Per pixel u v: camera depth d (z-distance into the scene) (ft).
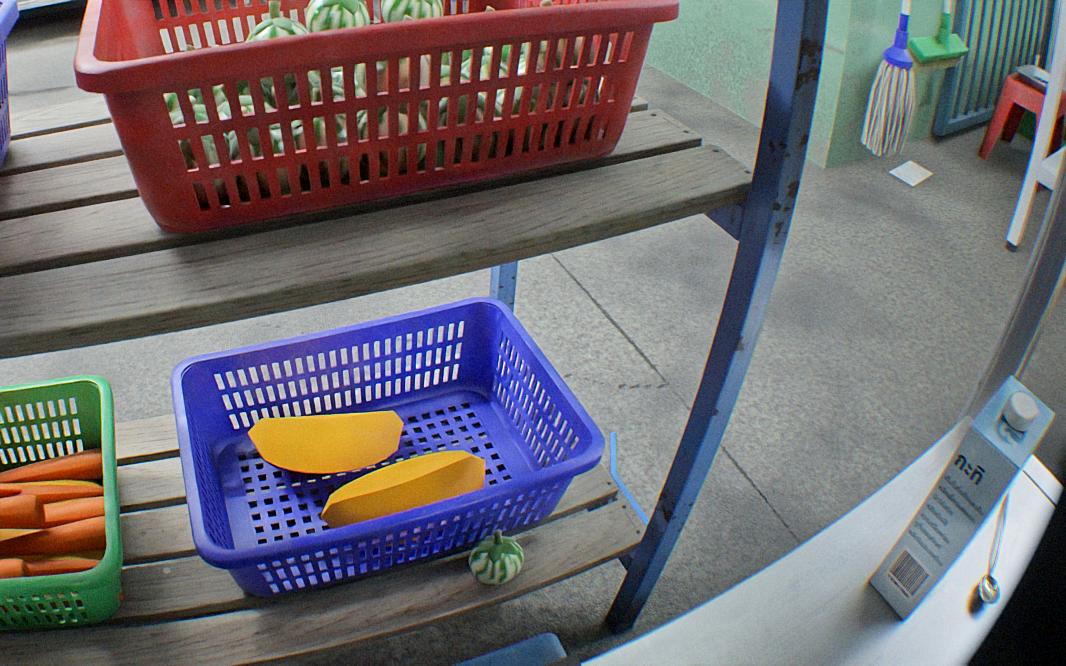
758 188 1.305
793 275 3.682
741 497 2.436
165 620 2.296
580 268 4.046
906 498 1.484
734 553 2.205
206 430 2.428
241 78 1.199
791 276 3.678
